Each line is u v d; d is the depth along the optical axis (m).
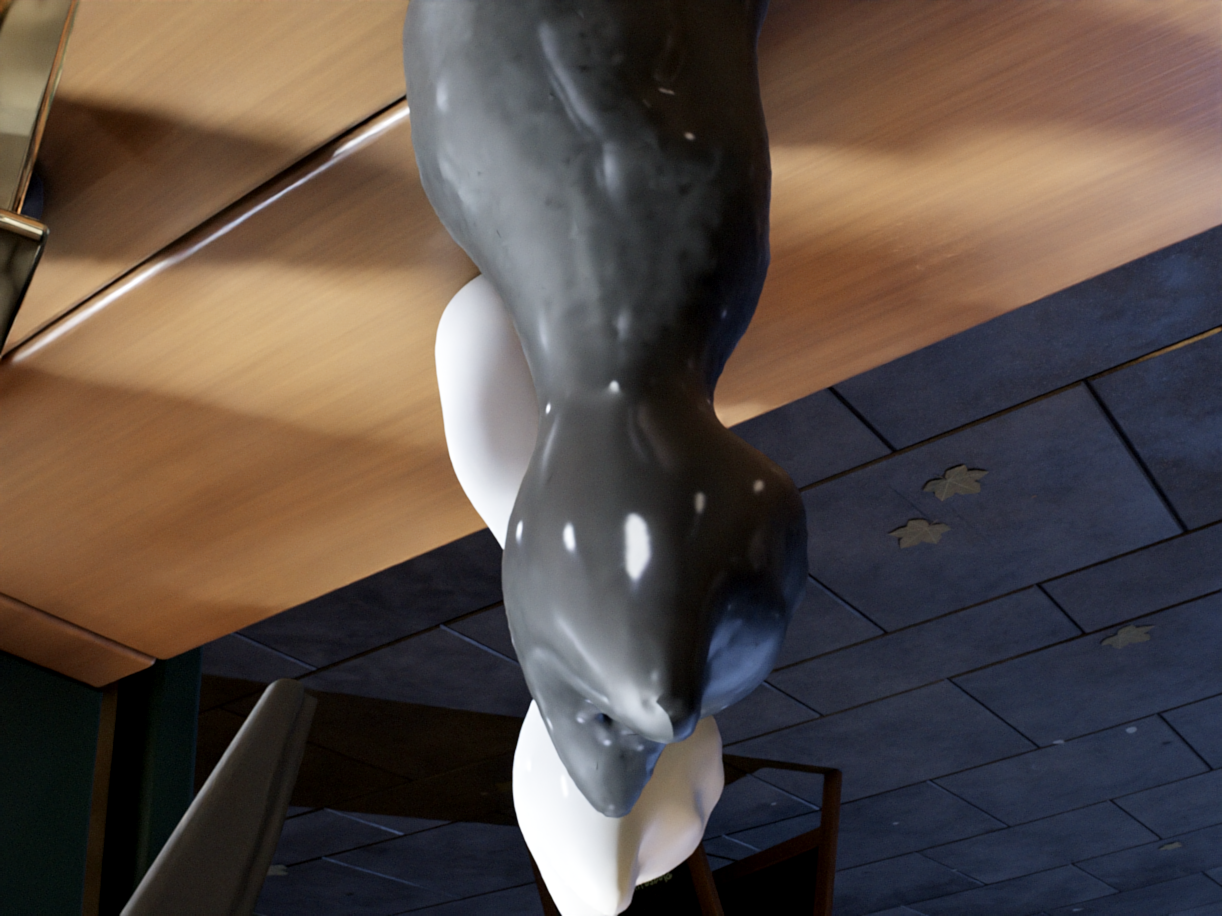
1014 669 2.896
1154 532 2.412
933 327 0.270
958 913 4.801
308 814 3.412
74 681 0.383
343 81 0.207
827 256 0.250
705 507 0.138
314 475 0.301
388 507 0.314
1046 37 0.207
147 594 0.343
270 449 0.291
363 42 0.201
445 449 0.296
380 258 0.242
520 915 4.375
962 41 0.207
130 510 0.308
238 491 0.304
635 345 0.155
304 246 0.238
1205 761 3.581
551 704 0.150
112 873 0.385
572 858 0.191
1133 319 1.870
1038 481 2.231
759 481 0.145
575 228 0.160
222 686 2.720
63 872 0.356
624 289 0.157
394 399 0.279
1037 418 2.070
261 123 0.213
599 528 0.137
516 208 0.164
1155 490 2.288
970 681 2.934
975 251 0.251
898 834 3.878
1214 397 2.049
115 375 0.265
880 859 4.090
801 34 0.205
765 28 0.204
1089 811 3.855
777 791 3.462
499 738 3.033
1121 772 3.571
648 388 0.152
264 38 0.199
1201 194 0.240
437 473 0.303
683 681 0.127
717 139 0.166
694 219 0.160
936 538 2.368
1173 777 3.657
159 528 0.316
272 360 0.265
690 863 2.990
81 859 0.363
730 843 3.827
